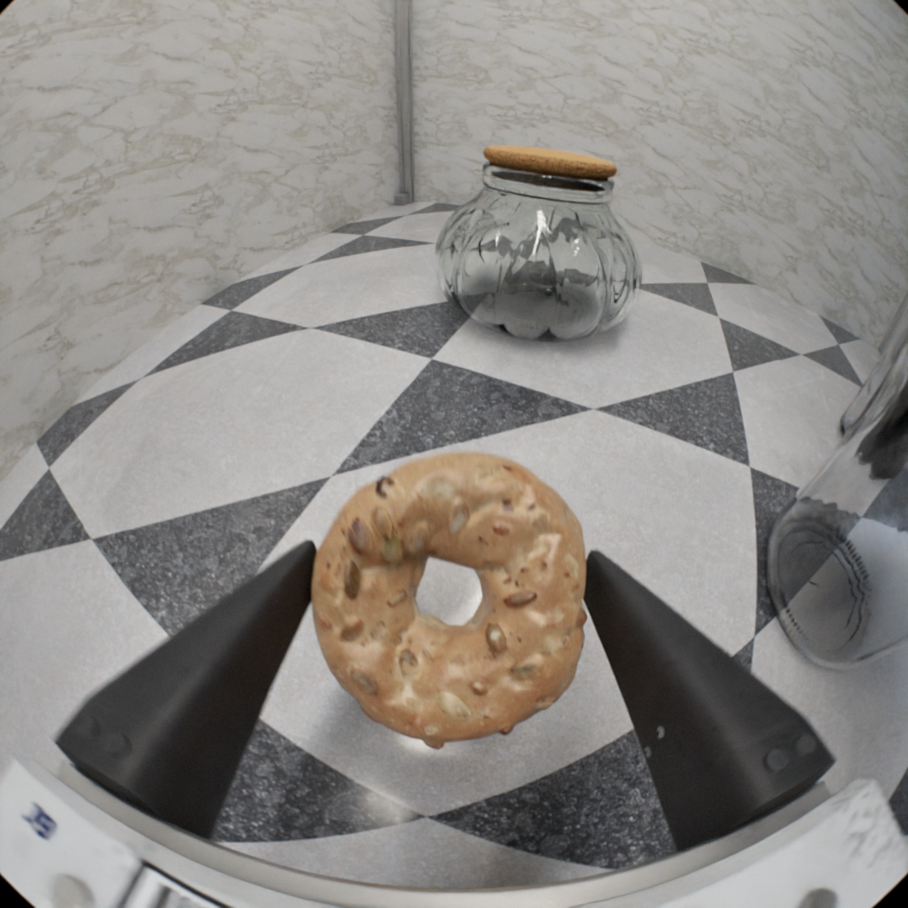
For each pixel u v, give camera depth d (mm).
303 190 572
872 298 461
